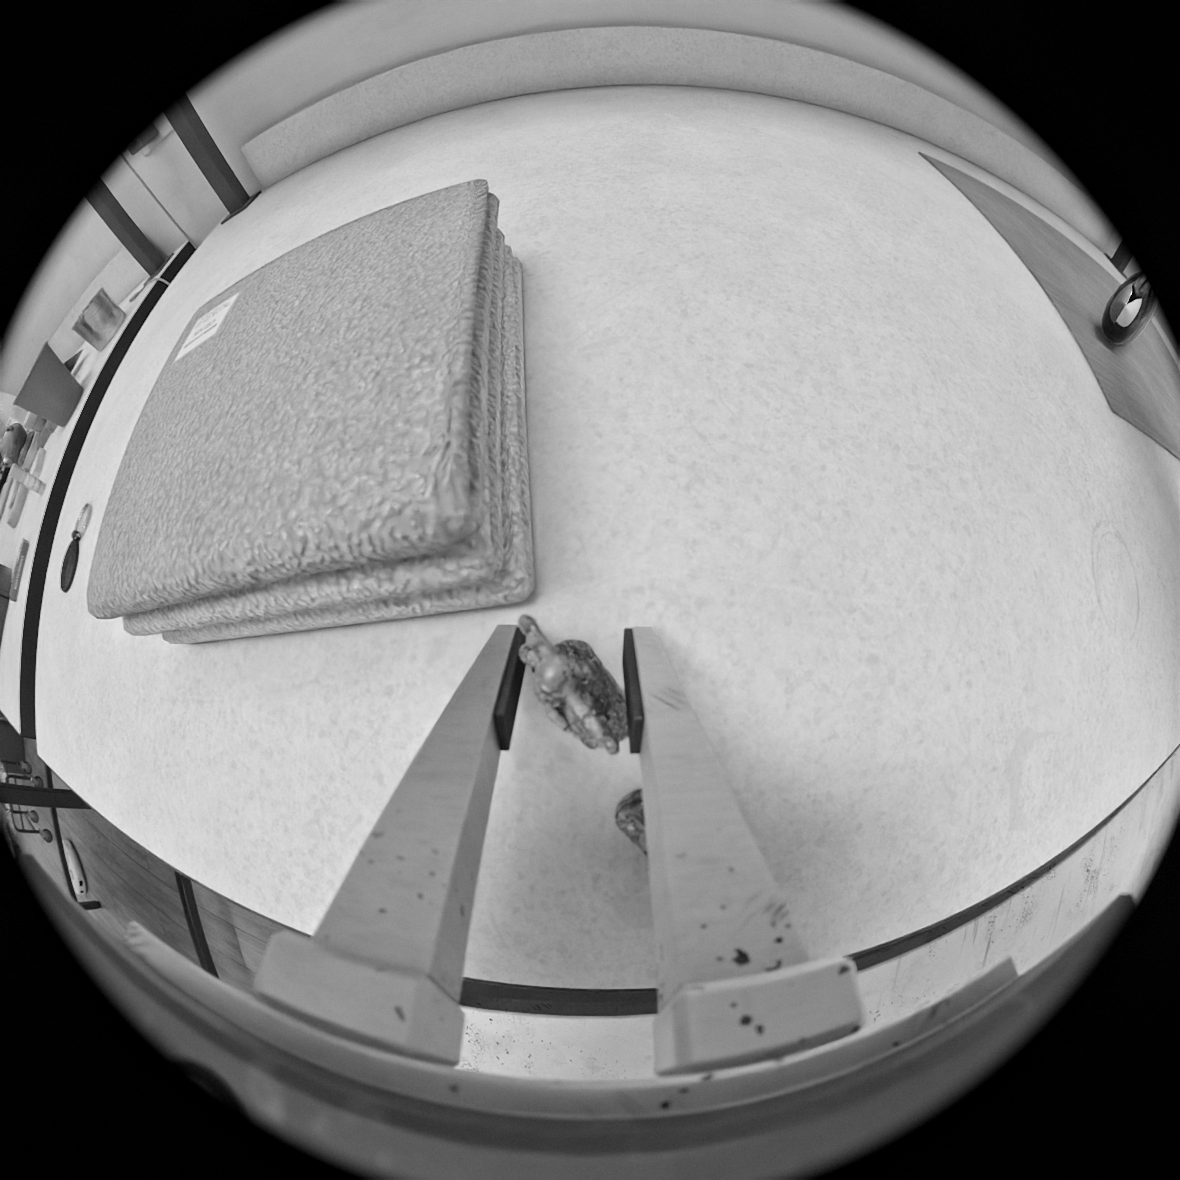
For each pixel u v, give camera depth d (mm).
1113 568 106
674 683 91
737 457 135
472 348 100
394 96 250
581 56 233
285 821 118
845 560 124
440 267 99
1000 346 141
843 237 165
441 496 76
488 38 204
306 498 79
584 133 222
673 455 138
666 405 143
